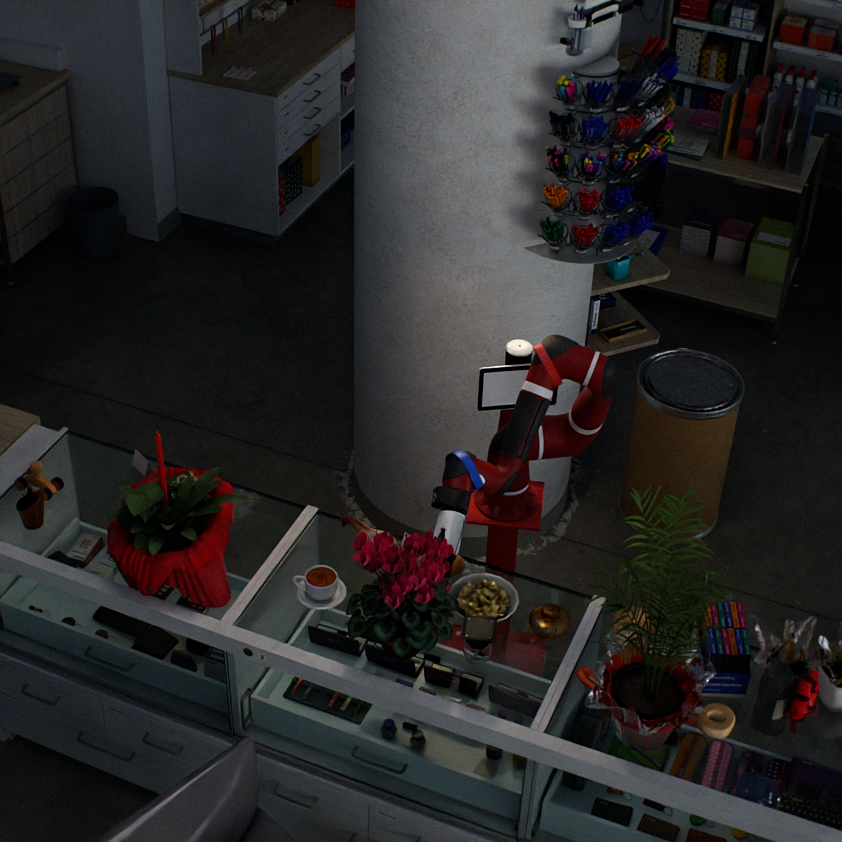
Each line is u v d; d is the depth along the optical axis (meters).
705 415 5.298
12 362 6.537
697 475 5.490
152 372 6.505
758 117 6.433
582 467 6.057
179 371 6.517
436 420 5.203
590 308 5.430
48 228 7.236
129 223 7.441
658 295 7.163
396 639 3.738
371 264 5.012
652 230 7.353
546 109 4.463
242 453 6.060
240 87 6.897
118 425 6.186
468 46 4.300
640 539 5.706
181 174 7.371
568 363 4.010
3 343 6.657
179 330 6.782
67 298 6.979
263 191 7.219
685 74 8.201
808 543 5.714
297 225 7.604
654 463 5.505
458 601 3.970
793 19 7.837
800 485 6.005
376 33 4.468
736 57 8.015
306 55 7.194
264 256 7.341
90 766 4.710
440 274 4.822
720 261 7.133
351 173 8.093
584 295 5.138
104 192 7.266
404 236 4.804
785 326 6.980
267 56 7.172
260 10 7.544
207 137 7.166
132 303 6.957
